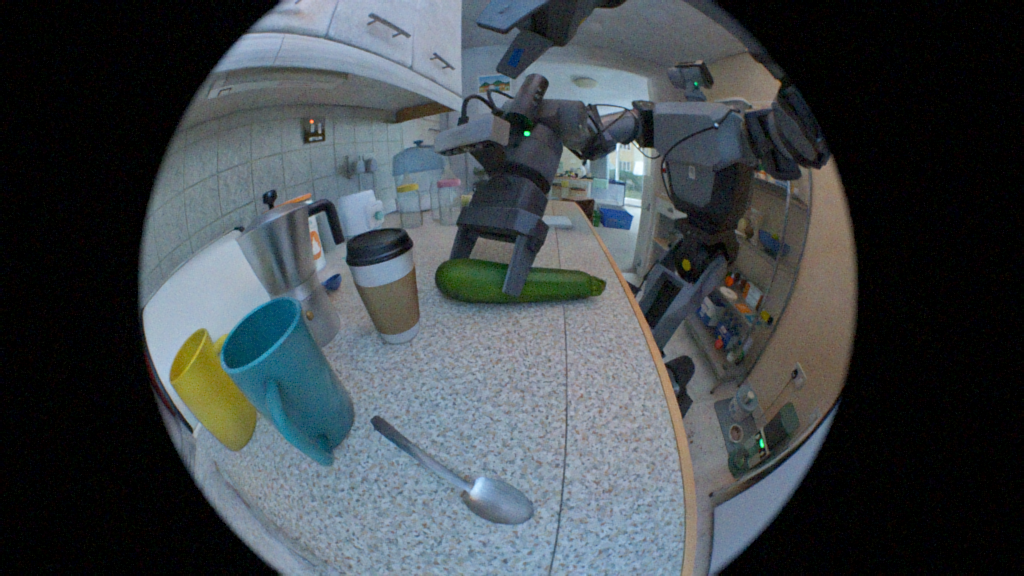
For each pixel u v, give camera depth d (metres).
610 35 0.886
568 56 1.306
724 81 0.566
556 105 0.247
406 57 0.333
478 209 0.274
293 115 0.318
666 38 0.601
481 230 0.290
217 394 0.069
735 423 0.678
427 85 0.470
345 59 0.190
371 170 0.689
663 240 1.889
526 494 0.106
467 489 0.105
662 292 0.568
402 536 0.073
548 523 0.086
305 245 0.189
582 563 0.055
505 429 0.151
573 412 0.159
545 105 0.254
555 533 0.079
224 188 0.197
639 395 0.162
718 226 0.368
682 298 0.468
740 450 0.498
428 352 0.222
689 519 0.054
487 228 0.270
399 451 0.131
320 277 0.383
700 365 1.146
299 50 0.096
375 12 0.160
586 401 0.167
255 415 0.113
